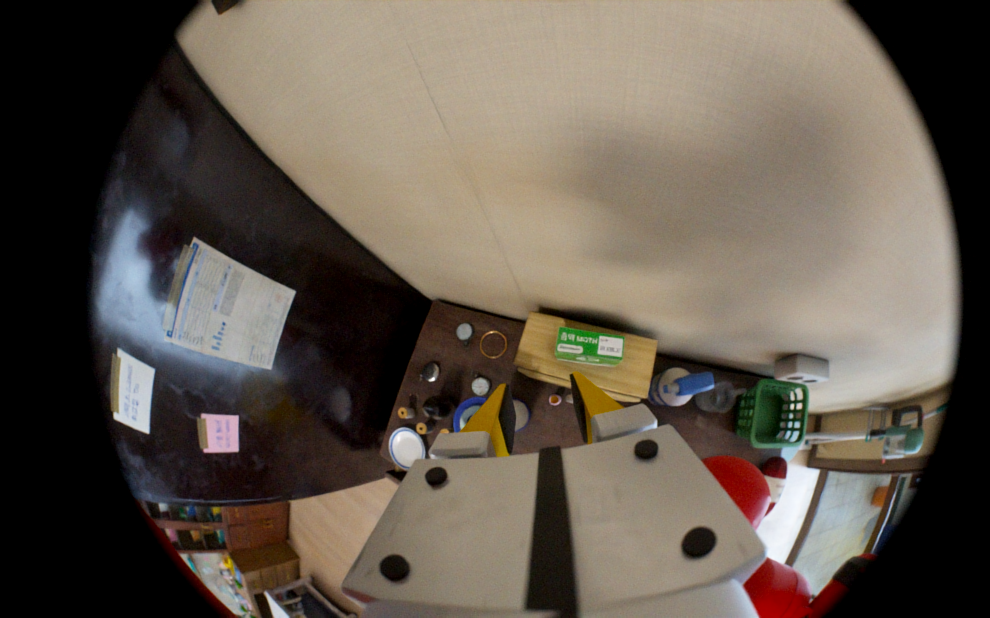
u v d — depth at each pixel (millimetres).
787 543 519
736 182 122
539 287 401
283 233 292
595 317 449
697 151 118
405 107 147
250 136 181
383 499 1173
